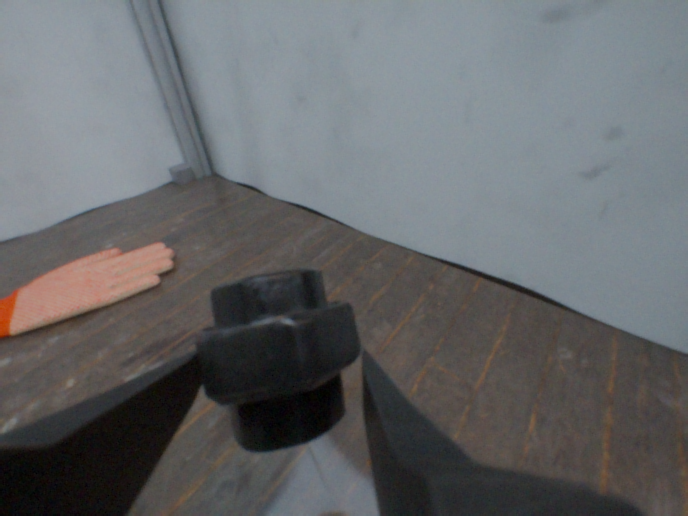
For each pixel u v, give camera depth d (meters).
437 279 0.393
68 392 0.290
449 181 0.362
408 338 0.321
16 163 0.505
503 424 0.248
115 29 0.545
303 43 0.402
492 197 0.343
